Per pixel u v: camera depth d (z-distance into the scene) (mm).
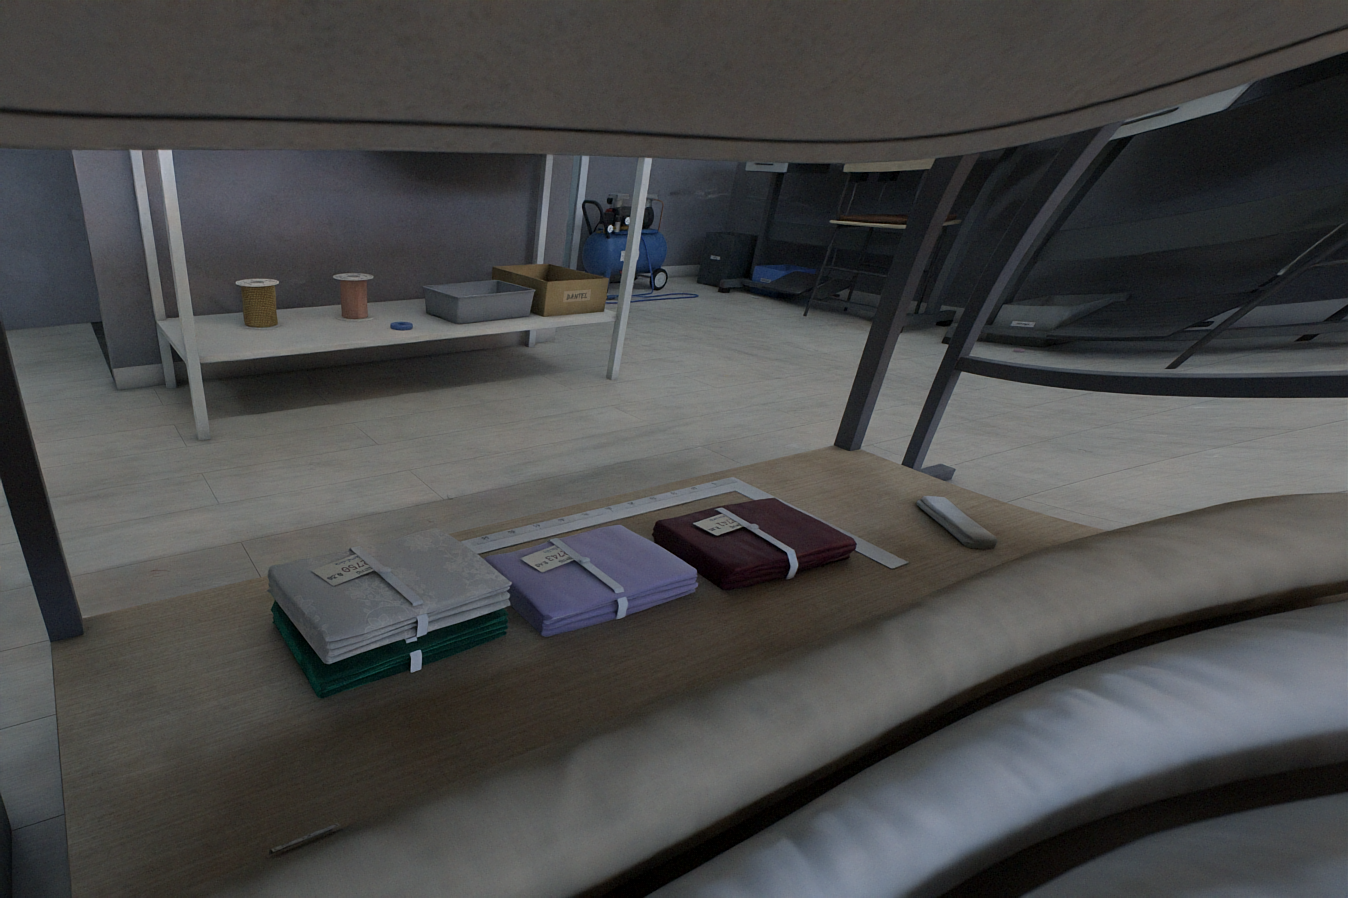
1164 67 540
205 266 2210
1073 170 1347
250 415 2068
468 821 495
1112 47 509
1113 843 642
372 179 2314
